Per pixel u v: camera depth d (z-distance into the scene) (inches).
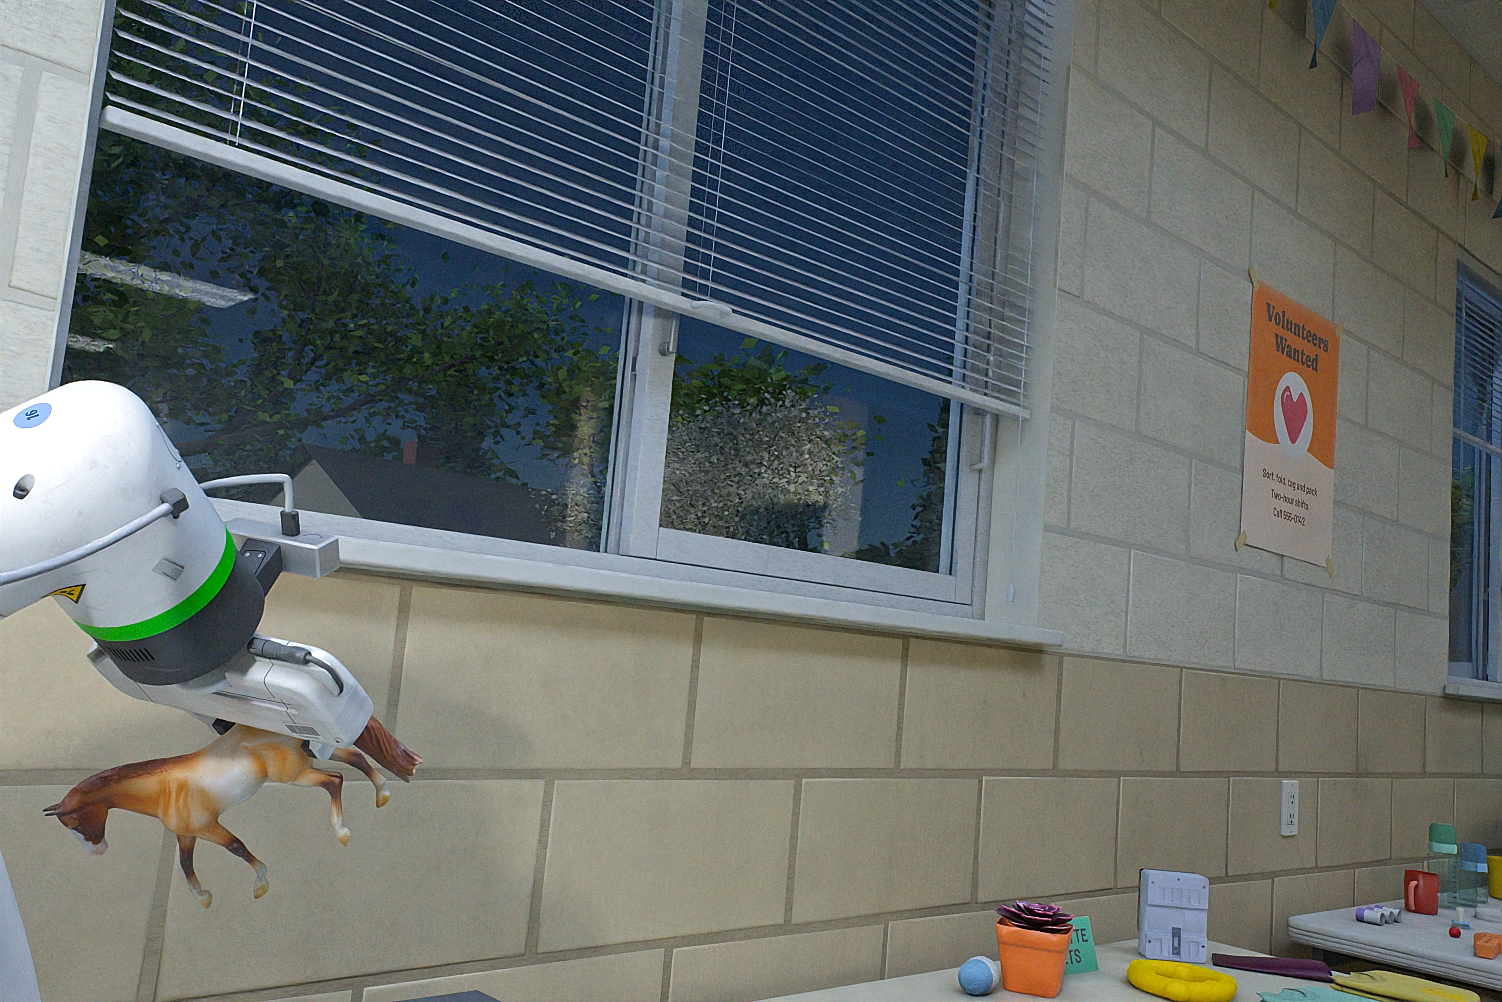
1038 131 89.01
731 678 64.91
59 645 43.95
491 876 55.05
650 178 69.81
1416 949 95.18
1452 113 132.57
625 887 59.93
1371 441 121.00
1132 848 90.27
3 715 42.76
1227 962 81.78
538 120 59.01
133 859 45.37
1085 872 86.15
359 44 53.71
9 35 43.51
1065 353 86.48
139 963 45.43
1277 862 105.23
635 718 60.65
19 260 43.44
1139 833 90.97
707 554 69.63
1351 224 119.28
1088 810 86.65
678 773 62.39
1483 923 109.17
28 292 43.67
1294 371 110.09
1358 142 120.81
